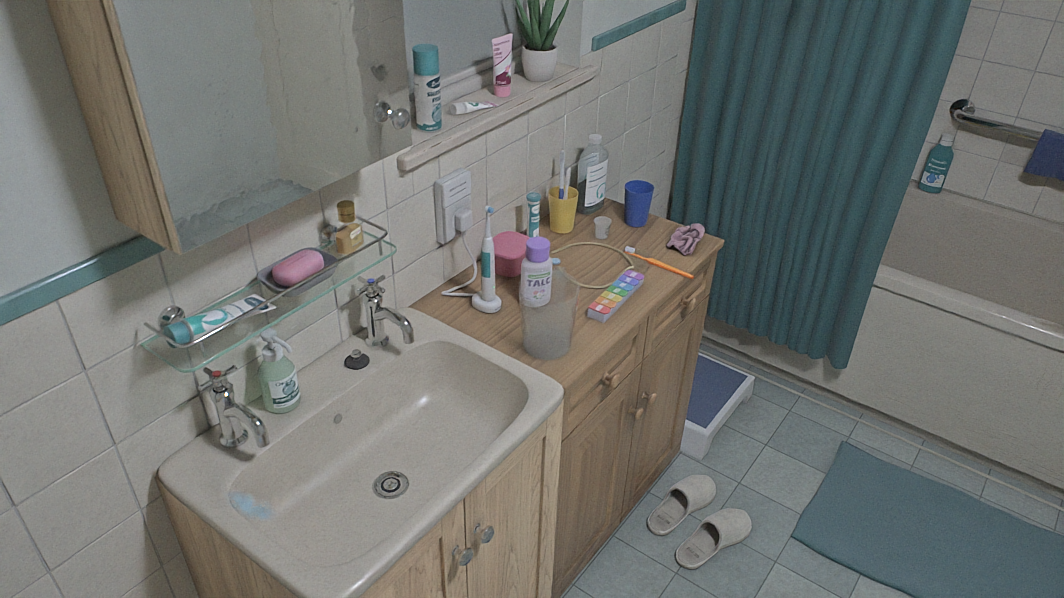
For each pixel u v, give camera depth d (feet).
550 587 6.102
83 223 3.544
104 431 4.003
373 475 4.892
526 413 4.716
